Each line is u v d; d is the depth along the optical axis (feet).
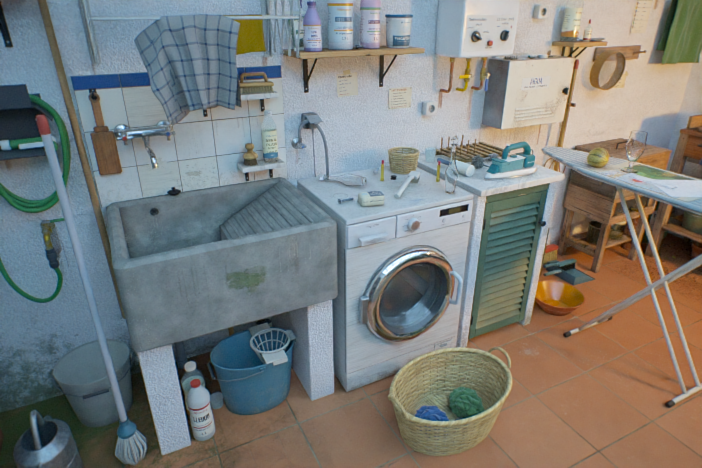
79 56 5.528
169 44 4.695
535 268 8.019
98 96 5.664
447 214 6.517
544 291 9.264
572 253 11.025
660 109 10.925
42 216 5.982
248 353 7.068
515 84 8.007
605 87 9.495
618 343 8.083
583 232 11.378
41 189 5.866
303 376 7.005
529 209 7.472
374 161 7.921
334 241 5.795
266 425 6.485
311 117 6.894
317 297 5.993
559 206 10.590
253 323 8.051
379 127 7.717
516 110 8.214
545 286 9.286
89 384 6.017
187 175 6.575
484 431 6.076
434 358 6.820
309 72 6.846
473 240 7.069
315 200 6.605
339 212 6.022
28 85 5.414
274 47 6.148
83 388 6.036
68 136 5.696
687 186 6.603
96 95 5.650
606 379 7.300
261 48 5.678
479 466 5.915
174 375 5.667
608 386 7.166
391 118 7.755
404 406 6.598
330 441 6.250
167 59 4.770
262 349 7.117
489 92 8.320
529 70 8.030
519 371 7.456
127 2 5.540
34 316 6.398
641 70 10.112
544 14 8.230
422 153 8.311
